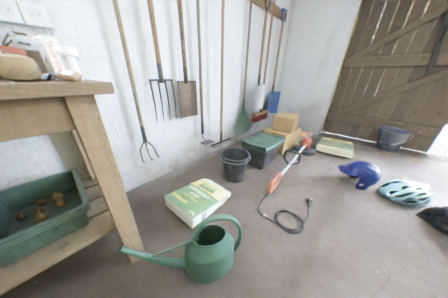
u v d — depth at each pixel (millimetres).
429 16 1668
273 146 1519
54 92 393
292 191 1299
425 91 1848
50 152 879
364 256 833
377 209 1132
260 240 907
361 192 1298
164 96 1267
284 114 1982
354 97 2294
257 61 2049
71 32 803
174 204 1024
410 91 1924
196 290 693
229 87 1804
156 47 1036
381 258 824
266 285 712
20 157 803
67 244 613
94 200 829
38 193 797
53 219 579
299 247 873
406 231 972
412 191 1125
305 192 1290
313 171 1579
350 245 886
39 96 377
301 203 1177
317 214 1084
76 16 799
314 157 1855
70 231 650
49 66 697
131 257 757
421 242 907
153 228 971
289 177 1480
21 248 552
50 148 874
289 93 2637
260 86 2035
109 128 1053
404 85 1926
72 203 803
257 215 1071
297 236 933
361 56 2118
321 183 1402
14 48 582
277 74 2558
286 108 2747
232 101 1919
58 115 437
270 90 2547
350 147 1882
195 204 1018
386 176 1513
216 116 1790
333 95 2455
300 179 1453
